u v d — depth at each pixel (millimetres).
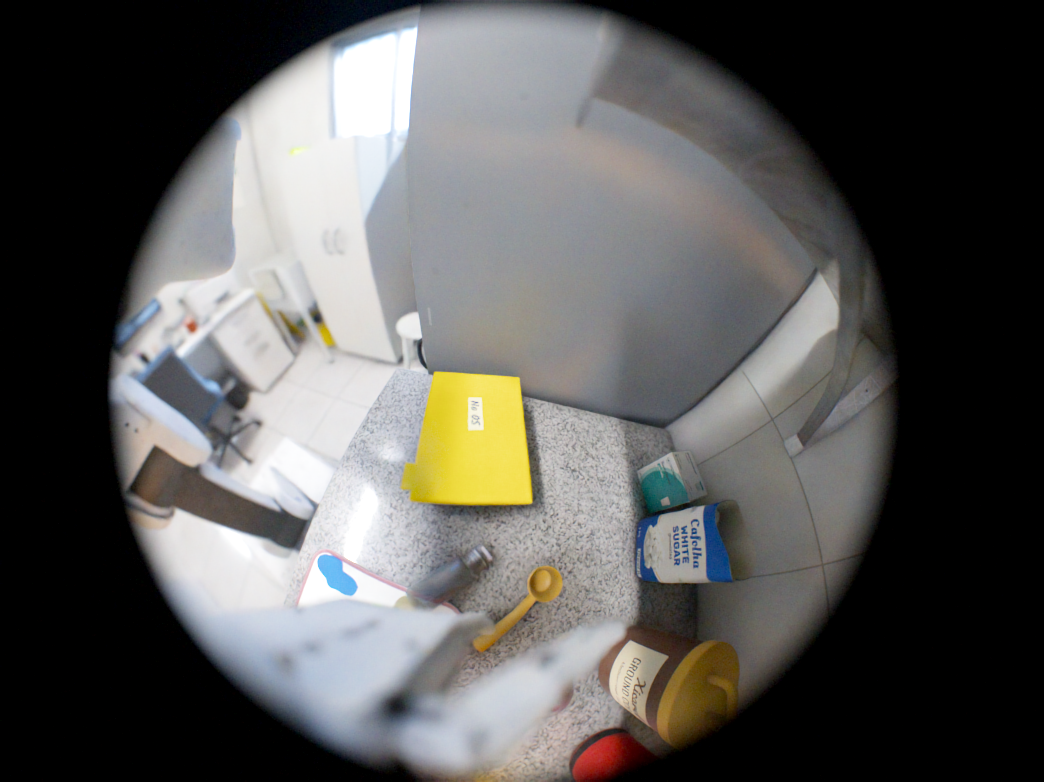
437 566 196
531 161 130
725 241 129
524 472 222
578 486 285
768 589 85
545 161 128
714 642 67
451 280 240
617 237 169
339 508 209
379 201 738
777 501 127
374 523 210
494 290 243
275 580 505
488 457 227
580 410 378
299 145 516
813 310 100
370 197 672
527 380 360
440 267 228
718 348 227
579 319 254
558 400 388
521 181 146
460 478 207
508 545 224
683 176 102
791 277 110
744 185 77
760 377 192
